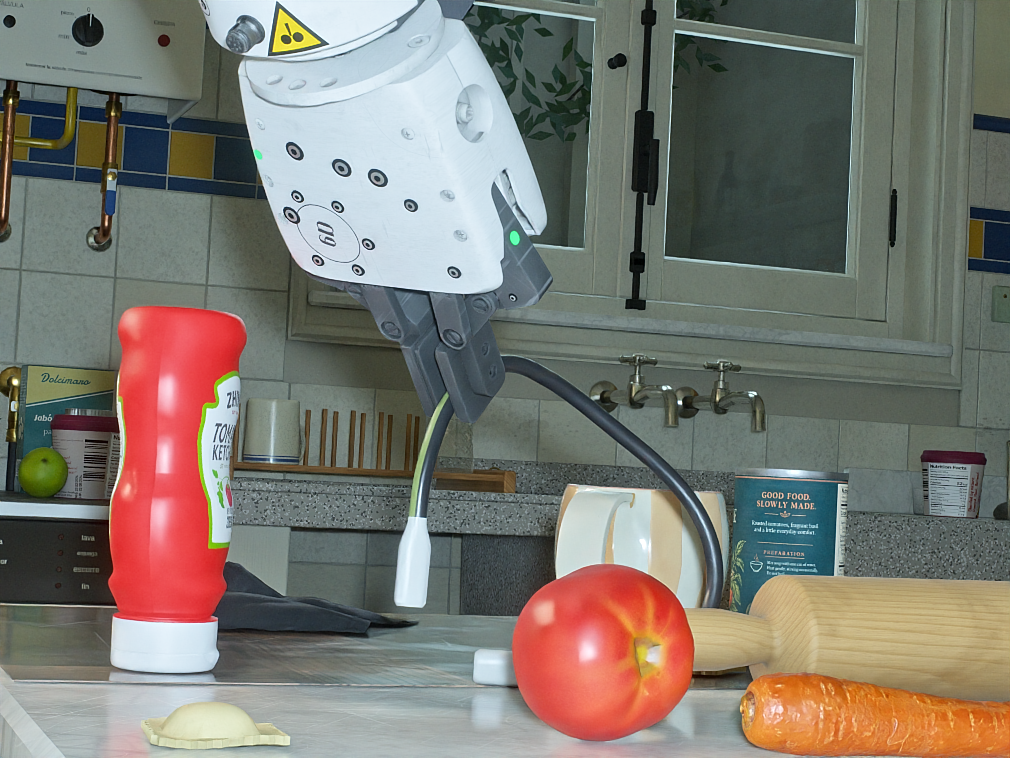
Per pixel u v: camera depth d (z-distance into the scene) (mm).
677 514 1021
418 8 705
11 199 3061
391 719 706
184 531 794
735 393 3259
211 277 3169
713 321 3584
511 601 2882
